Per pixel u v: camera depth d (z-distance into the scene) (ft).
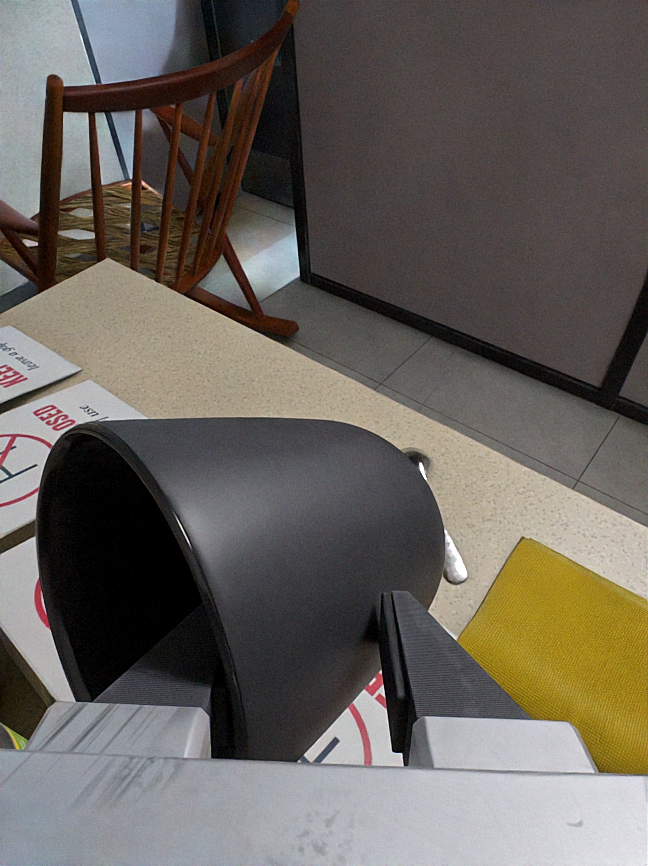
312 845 0.169
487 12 3.806
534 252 4.629
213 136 5.095
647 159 3.704
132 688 0.281
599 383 4.958
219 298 6.490
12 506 1.442
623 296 4.357
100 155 6.583
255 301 5.963
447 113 4.413
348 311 6.306
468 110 4.291
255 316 6.139
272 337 6.061
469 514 1.489
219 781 0.189
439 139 4.587
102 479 0.468
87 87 2.947
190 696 0.277
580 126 3.850
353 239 5.875
